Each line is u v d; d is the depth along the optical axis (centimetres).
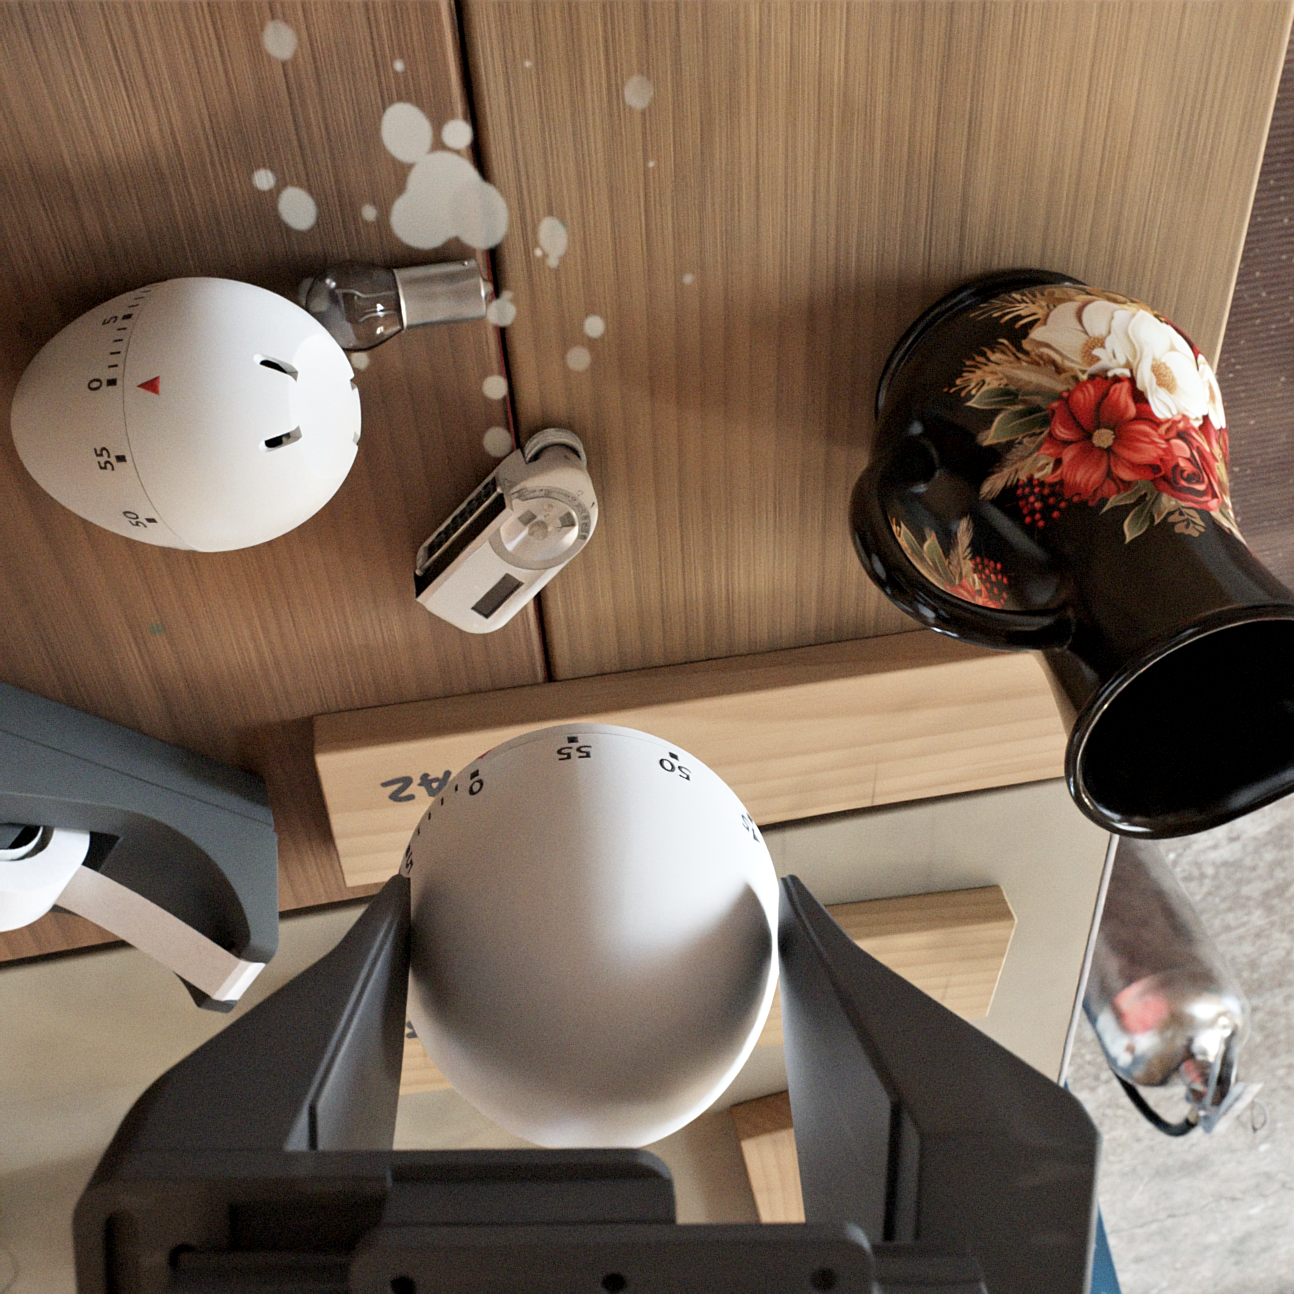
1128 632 33.8
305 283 39.6
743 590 49.3
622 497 46.0
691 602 49.2
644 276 41.3
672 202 40.1
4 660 45.6
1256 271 157.3
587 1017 21.2
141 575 44.6
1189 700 38.7
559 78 37.4
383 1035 21.1
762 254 41.5
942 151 40.6
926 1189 16.7
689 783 24.7
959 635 34.2
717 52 37.7
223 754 49.7
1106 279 44.1
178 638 46.3
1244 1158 288.8
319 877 54.3
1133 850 192.4
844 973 20.5
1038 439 38.0
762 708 50.2
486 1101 22.5
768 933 24.1
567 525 44.0
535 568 44.9
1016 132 40.6
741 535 47.8
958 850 60.1
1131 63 39.9
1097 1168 16.7
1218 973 179.3
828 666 50.5
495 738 48.8
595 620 48.9
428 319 39.1
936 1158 16.6
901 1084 17.6
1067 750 34.3
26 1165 62.2
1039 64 39.5
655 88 38.0
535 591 45.4
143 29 34.9
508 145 38.2
